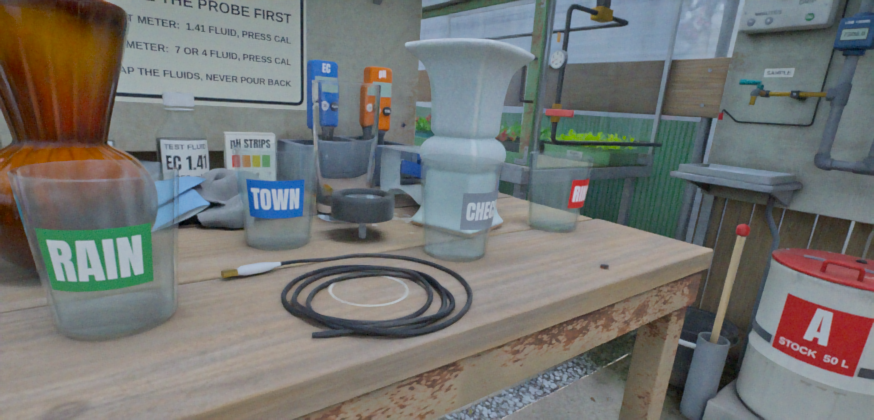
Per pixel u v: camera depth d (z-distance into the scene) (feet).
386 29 2.641
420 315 0.916
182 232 1.351
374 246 1.345
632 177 6.725
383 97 2.307
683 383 5.584
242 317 0.854
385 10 2.606
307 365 0.715
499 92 1.500
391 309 0.934
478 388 0.970
